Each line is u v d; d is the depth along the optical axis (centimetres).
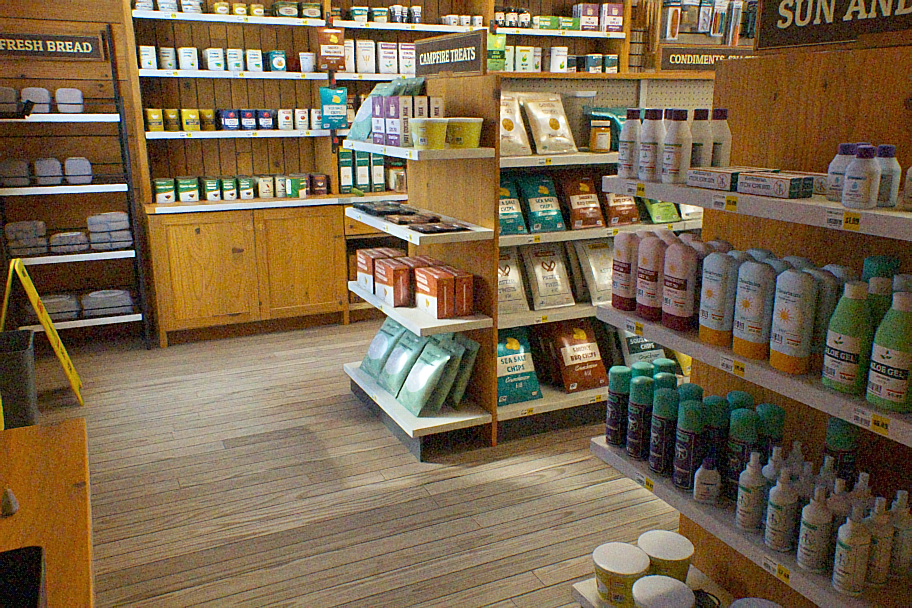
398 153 267.2
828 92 146.2
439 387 289.4
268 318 428.2
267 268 422.3
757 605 164.5
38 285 414.0
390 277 293.2
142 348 409.1
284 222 420.6
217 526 238.0
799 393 124.2
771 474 141.1
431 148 257.1
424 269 289.0
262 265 420.1
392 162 459.2
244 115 413.2
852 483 150.9
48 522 87.3
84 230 417.4
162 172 426.5
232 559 221.0
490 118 264.3
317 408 328.5
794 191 124.5
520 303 297.2
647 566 177.9
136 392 347.5
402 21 443.3
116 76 407.5
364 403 332.6
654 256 154.9
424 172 320.0
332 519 241.5
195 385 355.7
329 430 306.5
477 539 230.4
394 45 439.1
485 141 269.3
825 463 138.0
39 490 94.5
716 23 553.8
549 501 252.1
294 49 441.7
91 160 411.3
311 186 441.6
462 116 283.1
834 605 123.0
